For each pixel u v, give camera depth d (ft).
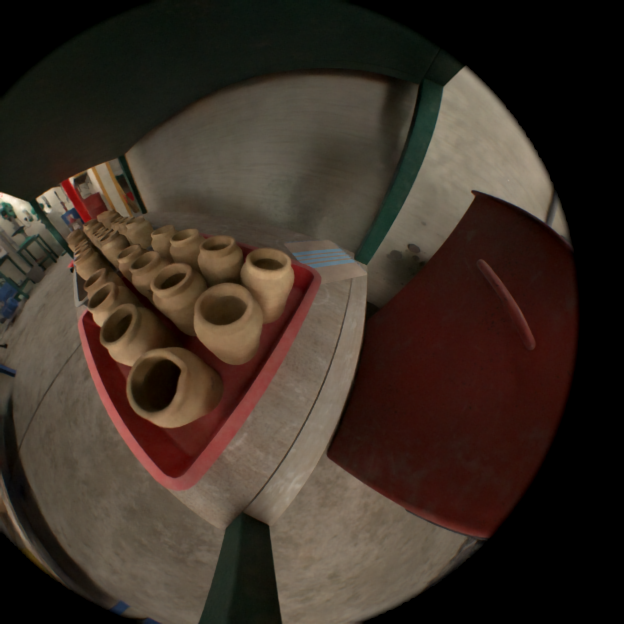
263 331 0.670
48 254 3.281
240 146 0.938
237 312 0.546
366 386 0.804
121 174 4.562
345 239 1.178
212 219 1.612
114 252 0.791
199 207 1.927
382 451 0.354
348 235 1.129
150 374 0.334
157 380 0.362
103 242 0.707
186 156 1.238
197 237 0.629
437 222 0.482
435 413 0.232
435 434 0.182
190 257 0.642
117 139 0.695
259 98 0.467
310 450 0.377
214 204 1.745
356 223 0.995
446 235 0.475
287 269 0.431
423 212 0.527
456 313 0.296
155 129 0.934
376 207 0.779
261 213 1.511
